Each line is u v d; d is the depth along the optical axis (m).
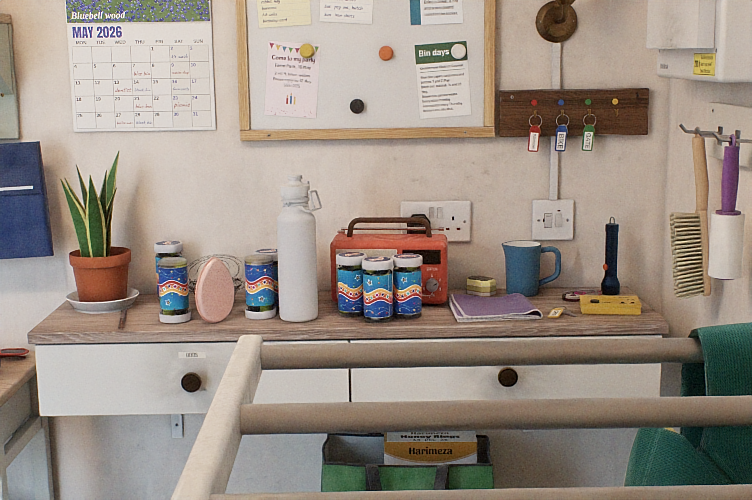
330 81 2.128
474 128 2.143
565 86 2.150
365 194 2.186
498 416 0.477
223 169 2.173
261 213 2.191
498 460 2.299
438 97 2.136
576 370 1.948
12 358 2.182
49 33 2.117
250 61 2.119
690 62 1.783
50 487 2.270
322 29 2.109
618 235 2.209
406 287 1.960
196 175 2.174
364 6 2.100
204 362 1.936
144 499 2.305
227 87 2.142
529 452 2.297
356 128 2.144
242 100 2.126
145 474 2.295
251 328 1.927
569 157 2.177
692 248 1.819
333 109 2.139
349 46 2.116
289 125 2.144
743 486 0.385
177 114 2.145
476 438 2.153
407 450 2.143
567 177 2.185
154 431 2.277
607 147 2.175
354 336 1.927
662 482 0.582
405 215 2.186
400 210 2.193
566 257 2.217
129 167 2.169
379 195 2.187
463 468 2.043
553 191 2.179
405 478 2.049
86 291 2.059
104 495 2.303
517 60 2.139
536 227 2.194
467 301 2.066
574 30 2.120
